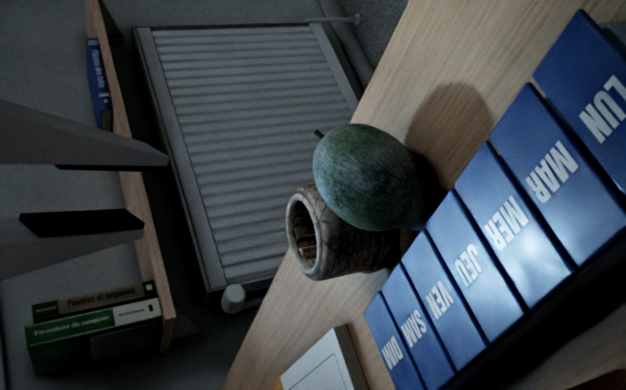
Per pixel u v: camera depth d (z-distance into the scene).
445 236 0.253
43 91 1.600
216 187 1.466
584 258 0.189
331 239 0.323
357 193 0.283
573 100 0.185
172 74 1.639
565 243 0.195
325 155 0.291
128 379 1.244
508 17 0.242
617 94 0.171
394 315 0.302
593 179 0.182
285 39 1.856
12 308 1.259
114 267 1.374
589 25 0.176
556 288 0.202
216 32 1.784
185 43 1.724
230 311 1.276
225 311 1.283
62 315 1.109
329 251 0.324
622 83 0.169
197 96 1.626
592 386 0.201
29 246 0.135
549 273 0.203
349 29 2.105
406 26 0.306
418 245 0.273
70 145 0.133
